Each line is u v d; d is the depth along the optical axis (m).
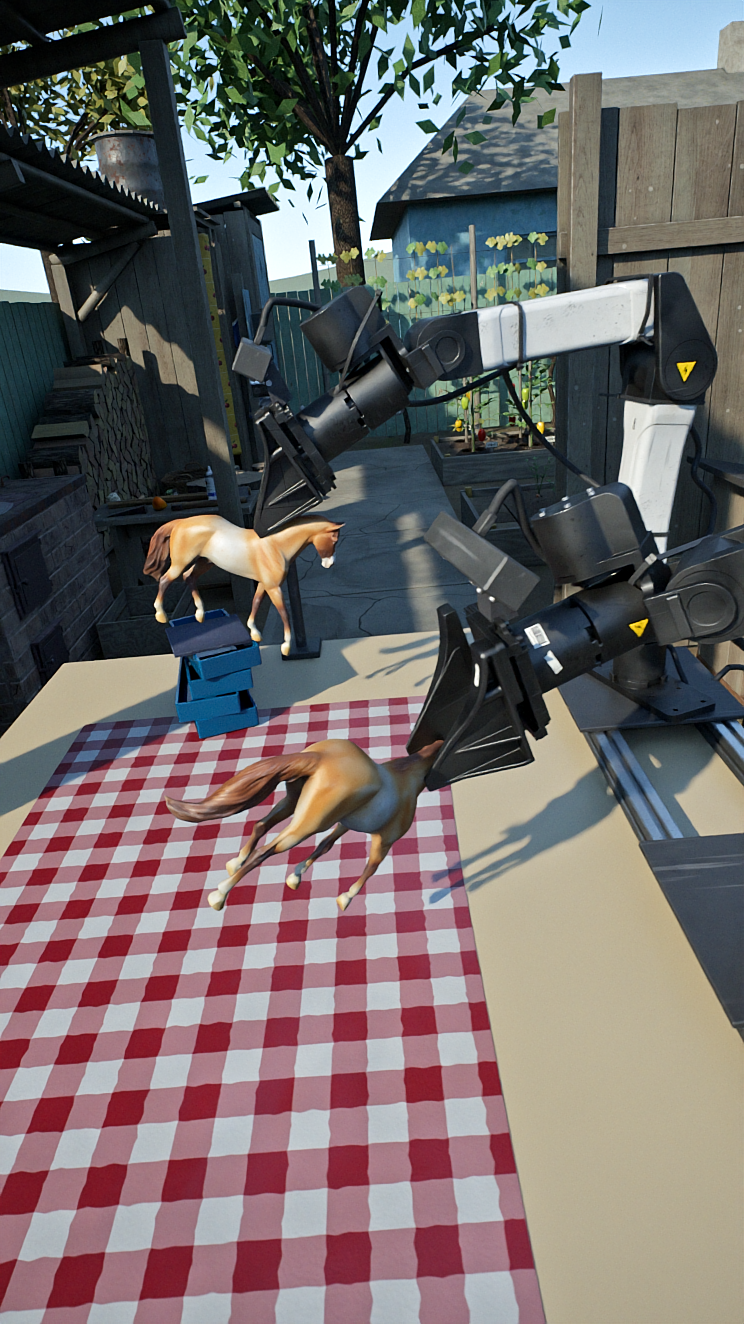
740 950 0.575
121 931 0.696
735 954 0.572
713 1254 0.429
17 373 4.720
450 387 8.060
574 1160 0.482
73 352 5.474
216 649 0.993
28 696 2.679
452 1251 0.440
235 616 1.080
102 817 0.863
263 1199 0.474
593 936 0.647
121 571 3.821
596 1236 0.442
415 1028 0.578
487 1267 0.431
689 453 2.618
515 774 0.875
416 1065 0.550
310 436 0.754
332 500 5.740
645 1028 0.563
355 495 5.832
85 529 3.339
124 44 2.798
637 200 2.301
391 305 7.714
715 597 0.503
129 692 1.157
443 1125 0.508
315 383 7.991
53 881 0.768
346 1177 0.482
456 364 0.739
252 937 0.676
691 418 0.814
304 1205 0.469
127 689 1.167
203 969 0.647
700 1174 0.468
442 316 0.751
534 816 0.802
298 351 7.857
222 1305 0.425
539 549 0.583
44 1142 0.519
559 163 2.255
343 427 0.755
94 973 0.653
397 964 0.635
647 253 2.361
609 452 2.606
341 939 0.666
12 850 0.820
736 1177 0.465
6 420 4.521
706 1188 0.461
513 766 0.556
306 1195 0.474
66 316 5.377
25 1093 0.554
